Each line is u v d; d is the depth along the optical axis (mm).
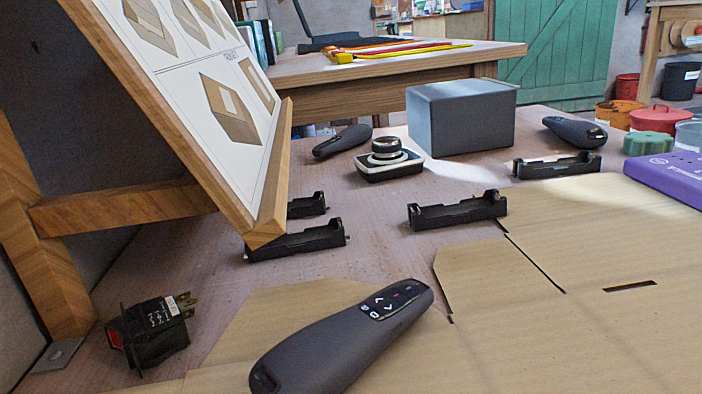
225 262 329
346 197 423
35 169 281
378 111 771
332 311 253
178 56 256
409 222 354
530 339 213
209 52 341
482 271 273
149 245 373
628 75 3495
